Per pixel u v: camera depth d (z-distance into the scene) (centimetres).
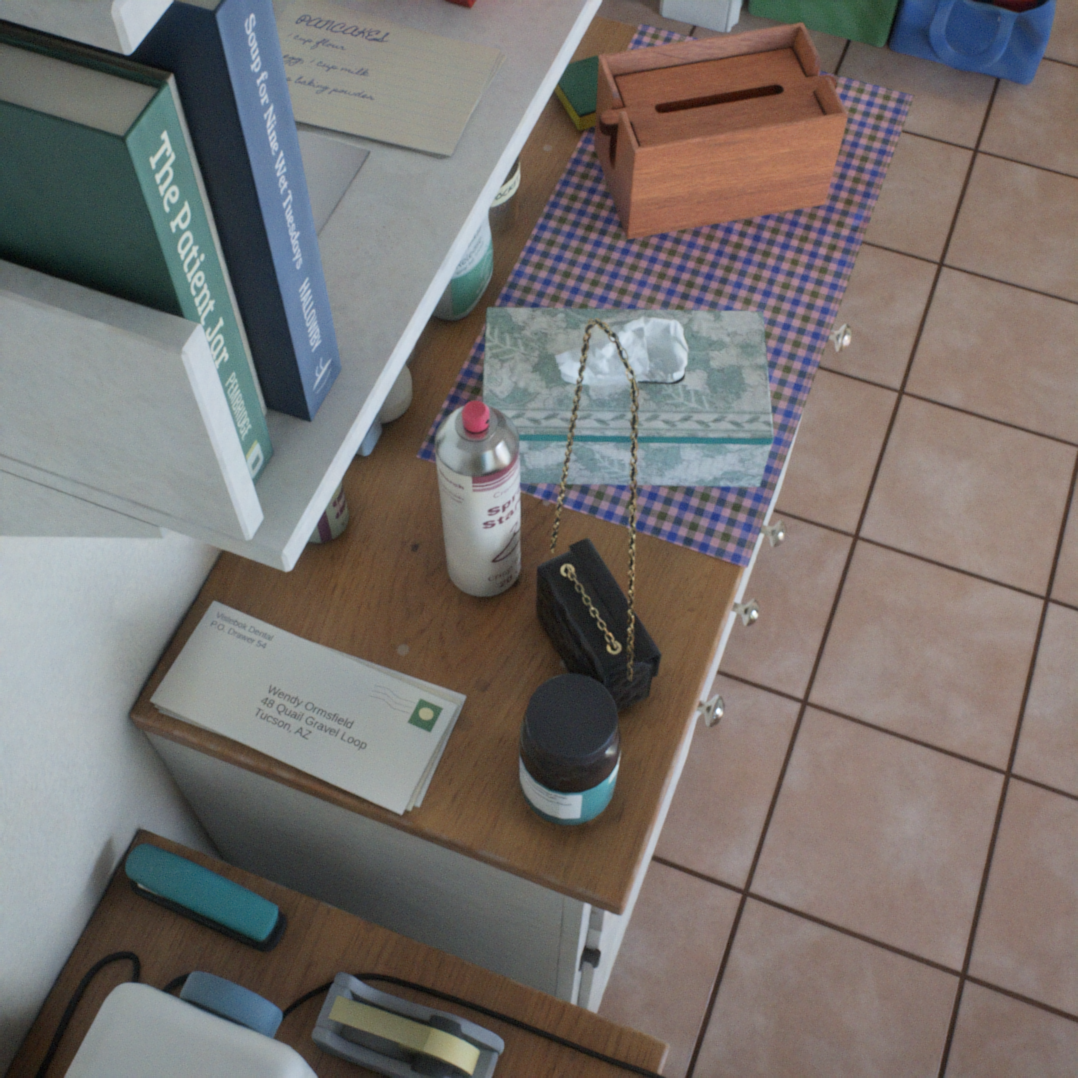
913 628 220.9
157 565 112.9
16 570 92.5
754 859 201.8
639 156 133.3
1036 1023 189.9
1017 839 203.2
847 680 216.2
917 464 236.9
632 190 137.2
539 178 148.0
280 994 119.1
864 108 153.4
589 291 139.9
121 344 59.3
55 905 115.1
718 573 123.3
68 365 62.8
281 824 129.6
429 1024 113.2
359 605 121.6
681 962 194.0
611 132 137.9
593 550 113.6
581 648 111.0
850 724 212.4
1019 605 223.0
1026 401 243.8
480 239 133.1
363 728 114.9
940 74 286.5
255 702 116.1
